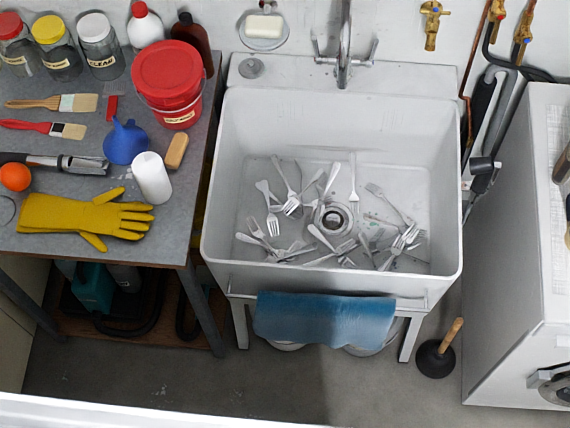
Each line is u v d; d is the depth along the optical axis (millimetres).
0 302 2072
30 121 1798
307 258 1938
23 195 1703
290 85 1813
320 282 1671
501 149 1983
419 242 1945
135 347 2413
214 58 1861
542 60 1774
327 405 2302
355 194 2005
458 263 1588
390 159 2028
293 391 2327
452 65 1836
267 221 1971
